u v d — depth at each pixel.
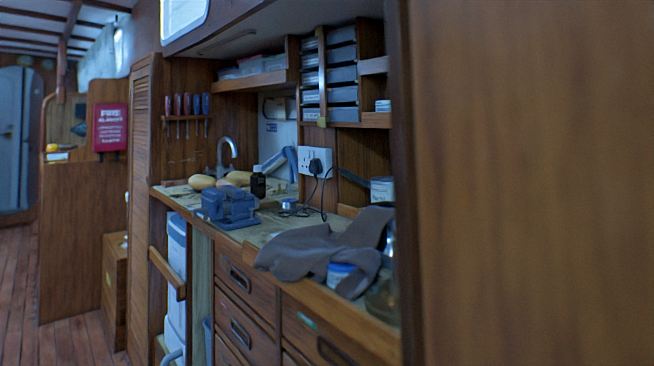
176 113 1.673
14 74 5.110
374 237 0.762
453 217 0.353
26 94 5.111
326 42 1.175
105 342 2.017
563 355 0.240
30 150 4.727
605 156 0.214
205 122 1.749
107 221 2.430
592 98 0.221
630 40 0.201
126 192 2.507
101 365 1.832
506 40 0.287
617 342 0.208
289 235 0.808
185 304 1.248
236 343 0.936
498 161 0.296
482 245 0.314
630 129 0.201
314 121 1.207
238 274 0.925
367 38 1.064
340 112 1.110
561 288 0.242
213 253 1.069
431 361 0.391
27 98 5.060
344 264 0.668
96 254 2.380
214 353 1.046
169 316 1.447
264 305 0.828
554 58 0.246
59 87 3.092
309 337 0.690
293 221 1.065
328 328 0.647
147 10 1.984
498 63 0.295
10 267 3.048
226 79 1.723
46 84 4.424
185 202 1.319
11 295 2.573
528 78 0.267
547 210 0.252
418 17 0.414
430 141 0.391
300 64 1.295
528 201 0.267
